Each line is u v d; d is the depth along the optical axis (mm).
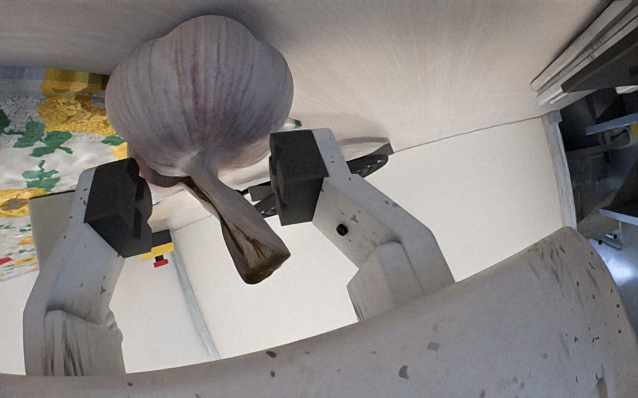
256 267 51
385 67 109
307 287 513
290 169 51
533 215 358
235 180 276
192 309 635
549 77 125
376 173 431
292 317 540
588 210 1146
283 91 57
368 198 51
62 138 51
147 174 59
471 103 202
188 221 528
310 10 59
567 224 323
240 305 587
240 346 620
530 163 346
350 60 96
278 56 55
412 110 194
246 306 580
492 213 381
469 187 387
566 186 317
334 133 210
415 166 409
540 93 152
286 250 51
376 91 138
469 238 400
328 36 75
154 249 489
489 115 266
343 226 57
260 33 63
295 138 56
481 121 297
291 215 61
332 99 135
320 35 73
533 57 108
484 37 87
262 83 51
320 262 493
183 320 607
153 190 60
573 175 1030
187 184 60
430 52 100
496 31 82
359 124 202
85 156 72
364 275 51
